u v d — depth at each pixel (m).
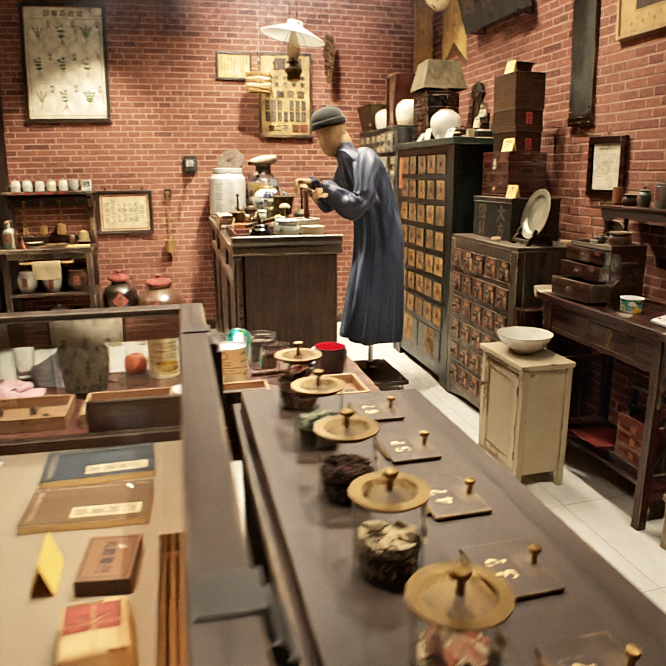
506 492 0.977
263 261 3.257
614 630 0.669
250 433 1.179
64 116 5.023
